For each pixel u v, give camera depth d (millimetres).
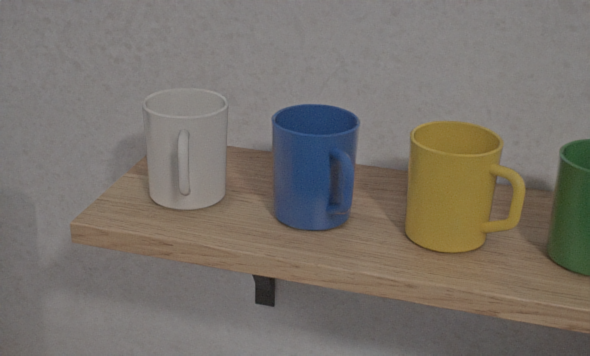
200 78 947
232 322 1072
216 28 918
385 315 1008
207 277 1055
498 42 845
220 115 795
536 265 752
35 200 1077
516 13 830
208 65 938
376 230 799
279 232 790
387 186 885
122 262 1080
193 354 1110
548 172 885
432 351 1011
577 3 811
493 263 752
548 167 883
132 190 857
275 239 778
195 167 801
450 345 1001
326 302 1023
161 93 835
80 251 1091
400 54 876
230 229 792
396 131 911
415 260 753
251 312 1058
